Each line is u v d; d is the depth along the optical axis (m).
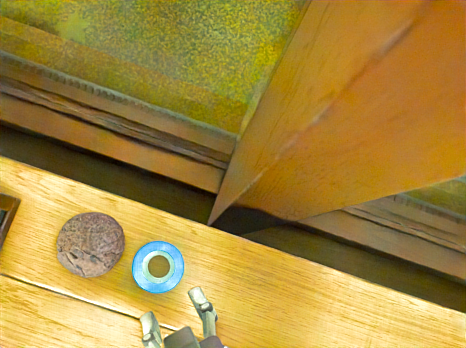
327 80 0.222
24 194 0.571
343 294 0.600
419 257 1.440
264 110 0.610
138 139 1.387
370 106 0.188
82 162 1.487
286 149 0.289
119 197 0.584
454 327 0.612
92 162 1.491
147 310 0.570
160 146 1.382
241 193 0.519
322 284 0.599
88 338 0.558
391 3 0.153
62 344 0.553
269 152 0.369
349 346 0.592
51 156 1.478
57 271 0.564
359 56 0.173
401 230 1.427
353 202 0.371
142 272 0.557
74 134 1.367
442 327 0.610
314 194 0.390
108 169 1.494
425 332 0.606
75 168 1.482
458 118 0.173
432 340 0.606
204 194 1.491
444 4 0.116
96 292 0.566
